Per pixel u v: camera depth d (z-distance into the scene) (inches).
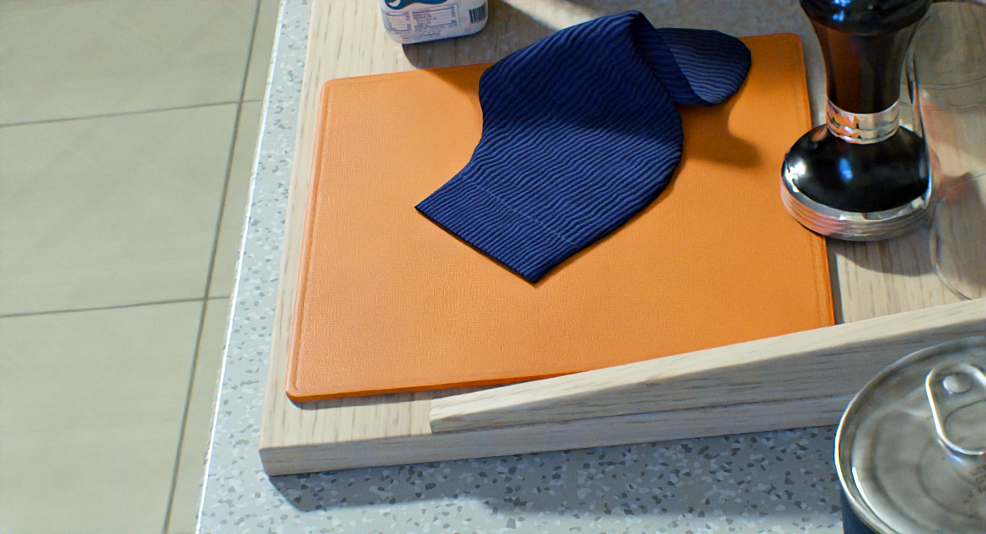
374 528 34.32
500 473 34.76
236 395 36.71
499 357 35.51
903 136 36.49
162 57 107.07
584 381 34.36
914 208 36.12
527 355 35.46
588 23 38.77
